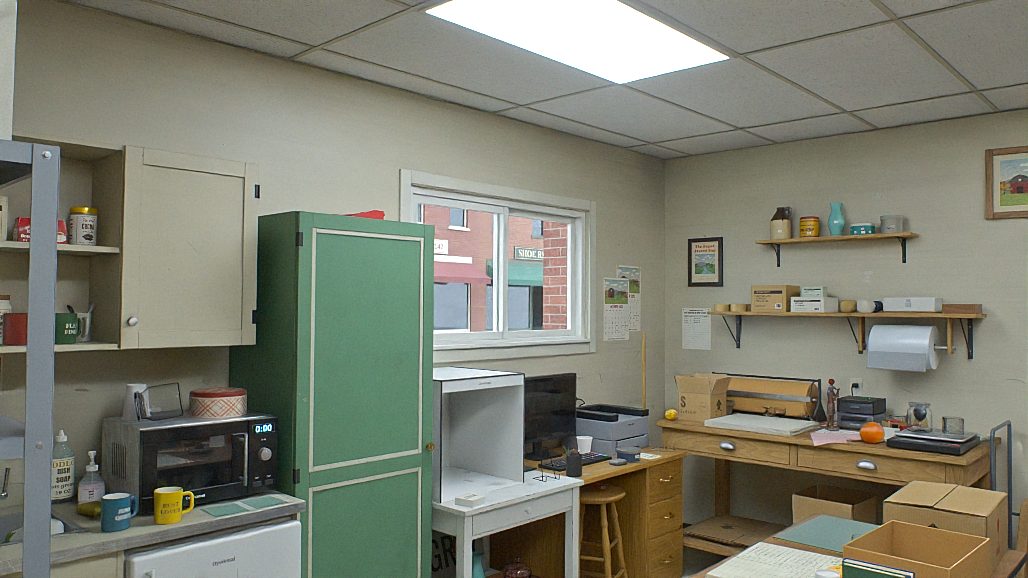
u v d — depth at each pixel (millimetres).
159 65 2832
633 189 5092
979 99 3756
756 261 4890
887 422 4037
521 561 3845
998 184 3969
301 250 2682
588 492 3902
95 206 2604
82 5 2620
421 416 3069
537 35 2892
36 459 1083
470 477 3566
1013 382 3902
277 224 2775
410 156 3704
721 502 4894
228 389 2702
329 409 2761
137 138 2769
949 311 3908
